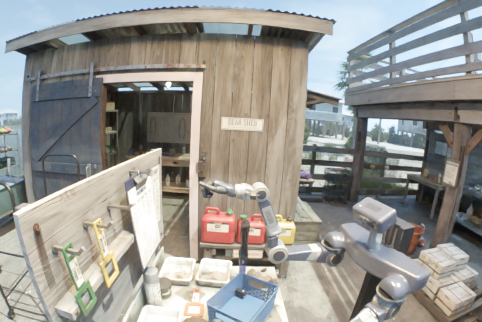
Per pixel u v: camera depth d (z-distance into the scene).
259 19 1.964
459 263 1.854
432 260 1.927
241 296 1.023
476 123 1.894
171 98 5.130
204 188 0.905
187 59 2.313
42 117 2.310
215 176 2.553
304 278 2.522
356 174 5.260
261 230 2.413
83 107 2.297
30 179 2.507
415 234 2.777
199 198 2.595
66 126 2.328
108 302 0.594
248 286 1.056
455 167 2.274
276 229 1.009
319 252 1.064
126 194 0.696
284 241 2.446
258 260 2.522
